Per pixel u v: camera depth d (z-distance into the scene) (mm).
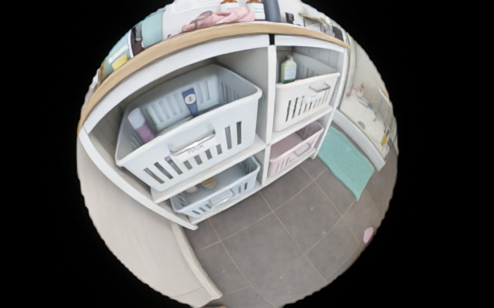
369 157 856
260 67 309
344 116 1010
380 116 1033
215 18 169
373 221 518
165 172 447
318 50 481
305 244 612
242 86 399
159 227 506
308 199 776
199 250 654
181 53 182
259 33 212
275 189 847
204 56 206
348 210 667
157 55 149
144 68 164
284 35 232
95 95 111
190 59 198
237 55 364
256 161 618
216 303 392
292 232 673
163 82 463
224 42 202
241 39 210
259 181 754
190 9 291
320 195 777
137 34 123
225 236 703
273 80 317
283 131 519
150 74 178
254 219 751
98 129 215
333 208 706
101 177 266
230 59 412
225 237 700
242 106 334
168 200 572
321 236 618
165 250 419
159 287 172
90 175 202
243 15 207
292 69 620
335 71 450
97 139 193
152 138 421
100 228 138
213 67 512
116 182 260
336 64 441
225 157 449
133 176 356
